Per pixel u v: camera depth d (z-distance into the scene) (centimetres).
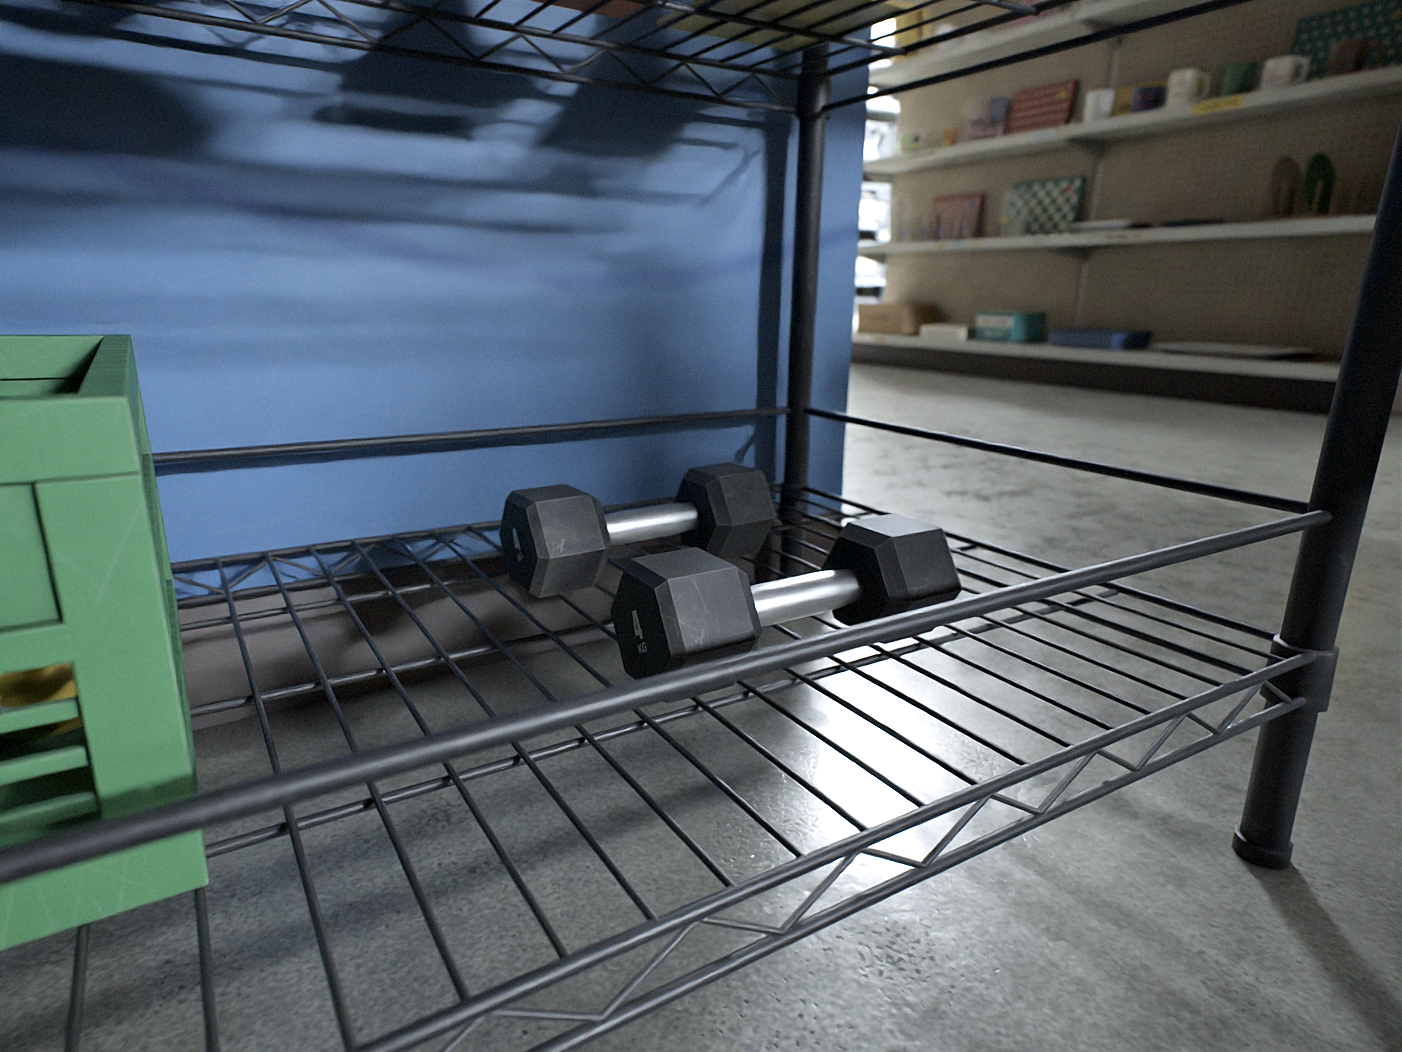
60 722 34.4
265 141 59.8
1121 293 304.7
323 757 62.3
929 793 58.8
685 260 78.8
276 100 59.6
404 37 62.7
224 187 59.2
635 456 81.0
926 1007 41.6
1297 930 47.3
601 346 76.5
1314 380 237.6
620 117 72.4
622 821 55.2
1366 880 51.4
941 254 369.5
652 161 74.8
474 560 71.9
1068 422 221.5
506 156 68.3
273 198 60.8
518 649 79.0
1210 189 276.2
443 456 71.4
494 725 23.1
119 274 57.4
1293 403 242.5
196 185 58.4
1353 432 45.2
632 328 77.6
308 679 69.8
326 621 69.4
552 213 71.3
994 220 344.9
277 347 63.1
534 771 35.4
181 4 55.8
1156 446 189.0
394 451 69.2
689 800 57.5
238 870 50.6
